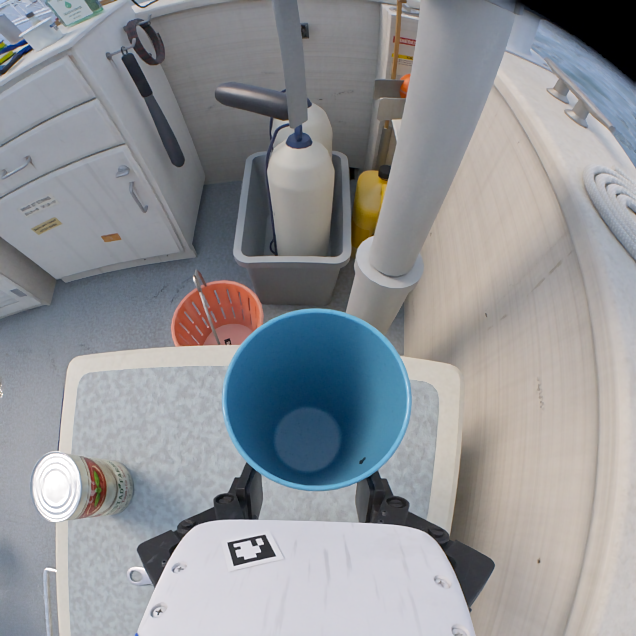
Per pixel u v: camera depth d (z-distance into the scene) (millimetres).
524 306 281
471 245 378
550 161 111
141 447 401
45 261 847
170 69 349
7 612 1322
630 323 124
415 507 337
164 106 440
